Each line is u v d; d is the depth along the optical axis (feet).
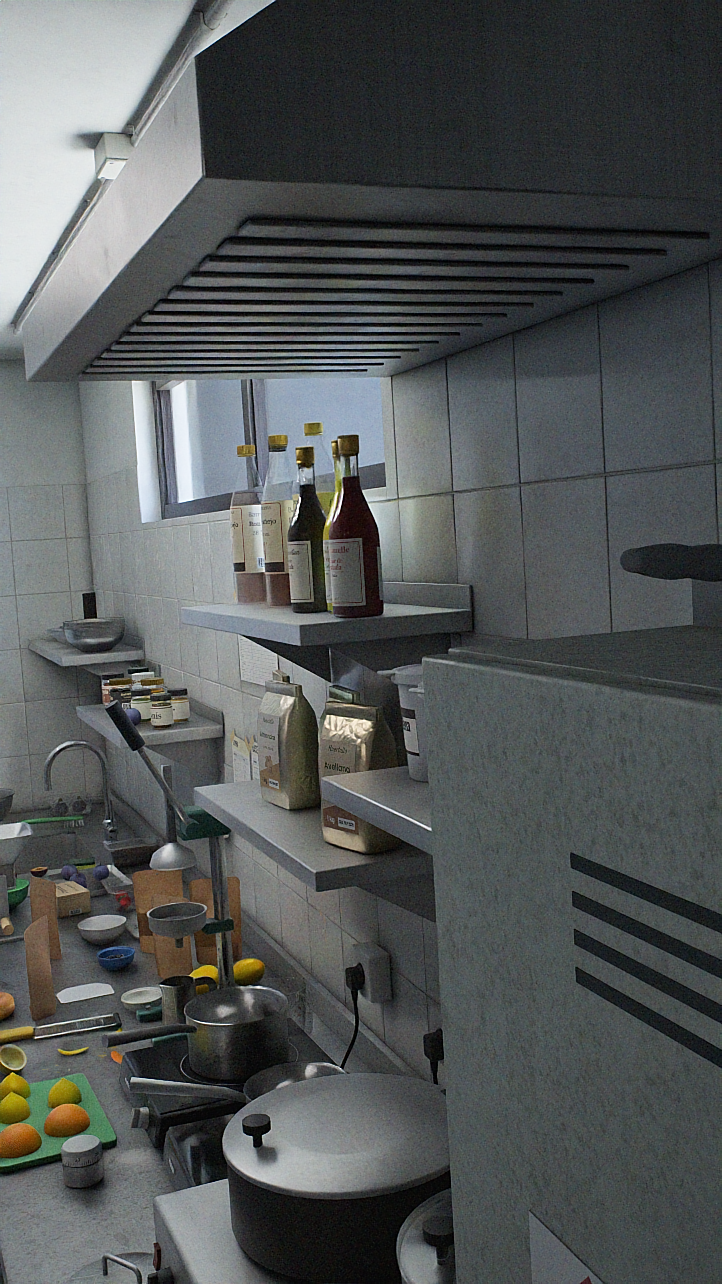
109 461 14.272
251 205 3.039
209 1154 6.223
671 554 2.312
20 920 11.135
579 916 2.113
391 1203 4.536
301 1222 4.551
